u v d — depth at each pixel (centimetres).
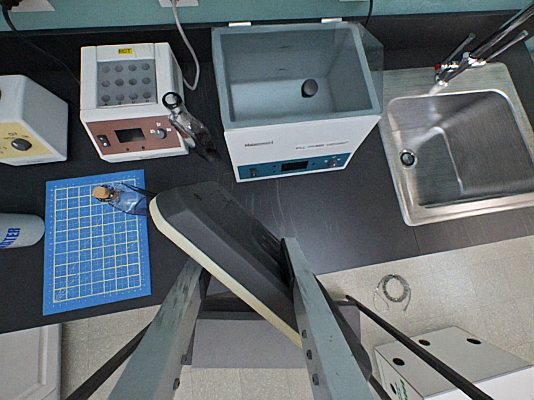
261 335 98.9
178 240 7.6
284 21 44.8
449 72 52.3
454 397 88.8
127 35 42.0
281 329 8.7
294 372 119.1
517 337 133.5
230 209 12.0
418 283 134.9
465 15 49.7
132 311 118.2
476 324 133.0
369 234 46.5
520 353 131.7
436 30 52.6
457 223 48.7
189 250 7.7
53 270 39.6
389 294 132.0
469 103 62.9
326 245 45.2
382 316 129.1
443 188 71.2
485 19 51.6
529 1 50.2
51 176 43.2
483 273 139.9
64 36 40.4
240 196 45.7
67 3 36.5
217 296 123.4
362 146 50.6
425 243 47.1
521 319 136.0
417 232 47.5
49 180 43.0
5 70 45.5
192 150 46.8
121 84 40.4
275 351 98.1
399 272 135.3
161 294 40.6
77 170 43.8
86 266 40.2
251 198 45.8
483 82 57.3
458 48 44.9
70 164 44.0
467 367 98.9
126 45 40.7
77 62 46.3
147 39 43.5
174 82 42.0
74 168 43.9
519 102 56.8
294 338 8.8
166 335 5.7
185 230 7.5
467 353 107.3
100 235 41.5
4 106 34.7
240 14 42.9
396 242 46.6
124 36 42.2
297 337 8.8
